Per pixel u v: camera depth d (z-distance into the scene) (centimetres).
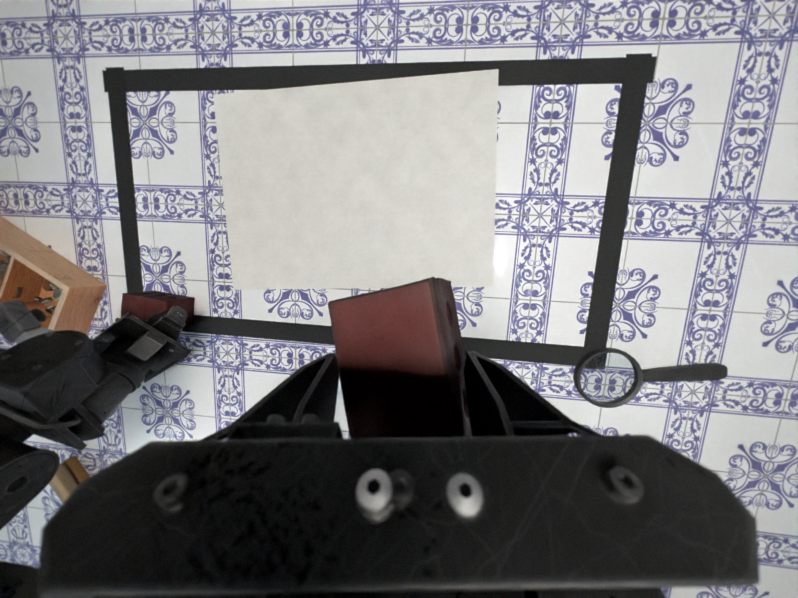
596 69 35.8
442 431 10.7
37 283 46.9
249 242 43.7
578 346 40.8
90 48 42.0
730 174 35.9
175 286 46.0
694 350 39.3
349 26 38.0
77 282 44.0
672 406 40.7
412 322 11.0
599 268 39.1
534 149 37.8
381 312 11.5
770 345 38.2
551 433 9.0
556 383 41.9
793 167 35.1
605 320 39.9
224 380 47.6
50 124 44.3
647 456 5.0
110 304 47.7
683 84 35.1
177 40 40.6
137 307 41.5
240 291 45.0
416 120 38.8
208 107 41.4
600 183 37.6
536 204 38.8
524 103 37.2
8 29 42.9
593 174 37.5
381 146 39.7
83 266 47.2
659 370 39.1
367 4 37.4
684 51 34.6
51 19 42.0
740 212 36.4
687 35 34.4
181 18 40.1
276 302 44.6
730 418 40.1
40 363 26.4
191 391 48.5
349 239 42.0
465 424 11.9
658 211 37.4
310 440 5.3
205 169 42.8
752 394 39.4
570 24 35.4
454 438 5.3
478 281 41.0
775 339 38.1
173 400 49.1
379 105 39.0
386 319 11.4
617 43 35.2
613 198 37.7
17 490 26.0
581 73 36.0
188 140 42.4
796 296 37.1
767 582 42.9
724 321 38.4
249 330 45.8
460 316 42.0
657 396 40.7
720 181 36.2
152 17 40.5
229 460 5.0
